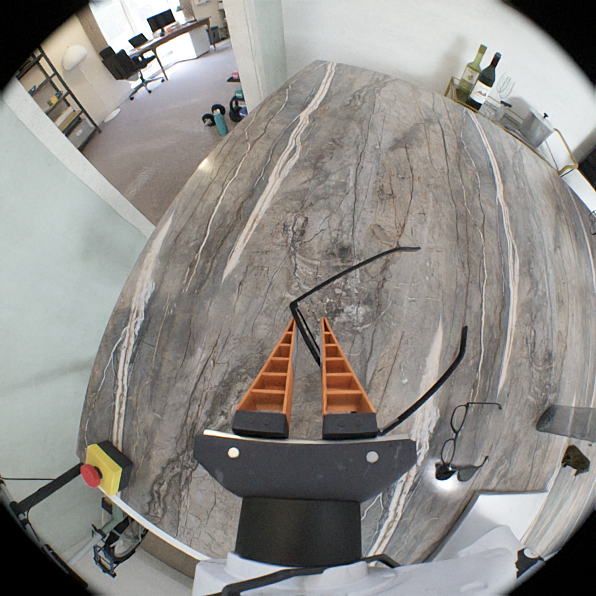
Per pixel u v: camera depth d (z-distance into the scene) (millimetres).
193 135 1593
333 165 376
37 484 313
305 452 96
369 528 228
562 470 193
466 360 287
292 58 932
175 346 307
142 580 465
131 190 1474
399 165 376
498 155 397
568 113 339
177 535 222
